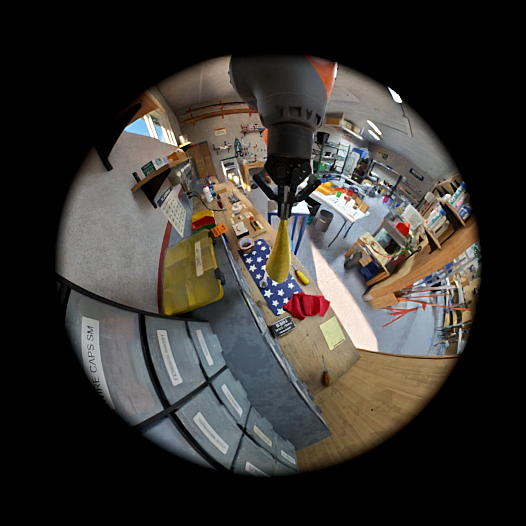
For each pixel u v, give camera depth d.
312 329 0.443
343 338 0.398
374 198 3.281
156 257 0.297
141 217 0.233
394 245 1.618
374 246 1.172
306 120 0.060
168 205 0.476
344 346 0.378
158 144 0.276
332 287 1.426
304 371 0.342
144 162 0.197
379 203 3.064
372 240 1.230
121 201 0.123
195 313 0.247
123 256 0.141
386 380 0.119
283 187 0.161
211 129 1.239
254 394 0.145
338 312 1.243
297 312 0.454
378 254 1.102
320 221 1.794
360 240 1.242
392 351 0.747
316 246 1.793
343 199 1.354
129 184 0.143
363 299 1.279
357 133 1.468
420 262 0.442
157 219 0.346
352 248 1.431
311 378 0.318
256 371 0.179
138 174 0.179
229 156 2.114
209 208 0.976
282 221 0.222
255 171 2.867
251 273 0.595
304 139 0.086
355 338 1.026
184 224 0.691
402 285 0.641
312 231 1.975
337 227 2.047
